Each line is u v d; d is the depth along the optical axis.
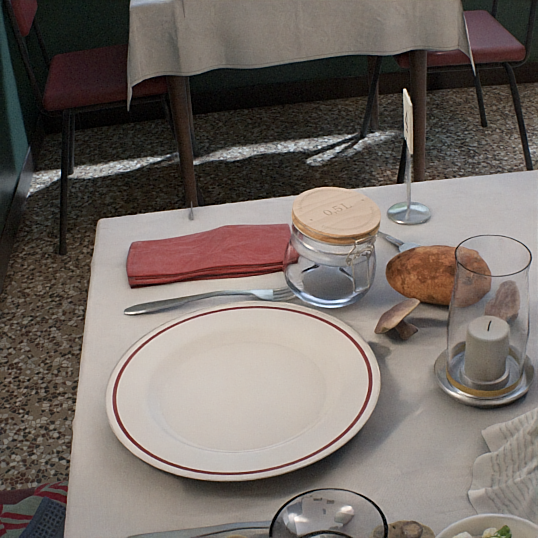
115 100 2.501
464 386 0.852
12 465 1.901
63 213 2.581
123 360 0.925
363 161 2.985
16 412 2.052
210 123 3.354
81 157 3.205
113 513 0.775
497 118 3.206
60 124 3.401
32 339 2.293
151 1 2.153
